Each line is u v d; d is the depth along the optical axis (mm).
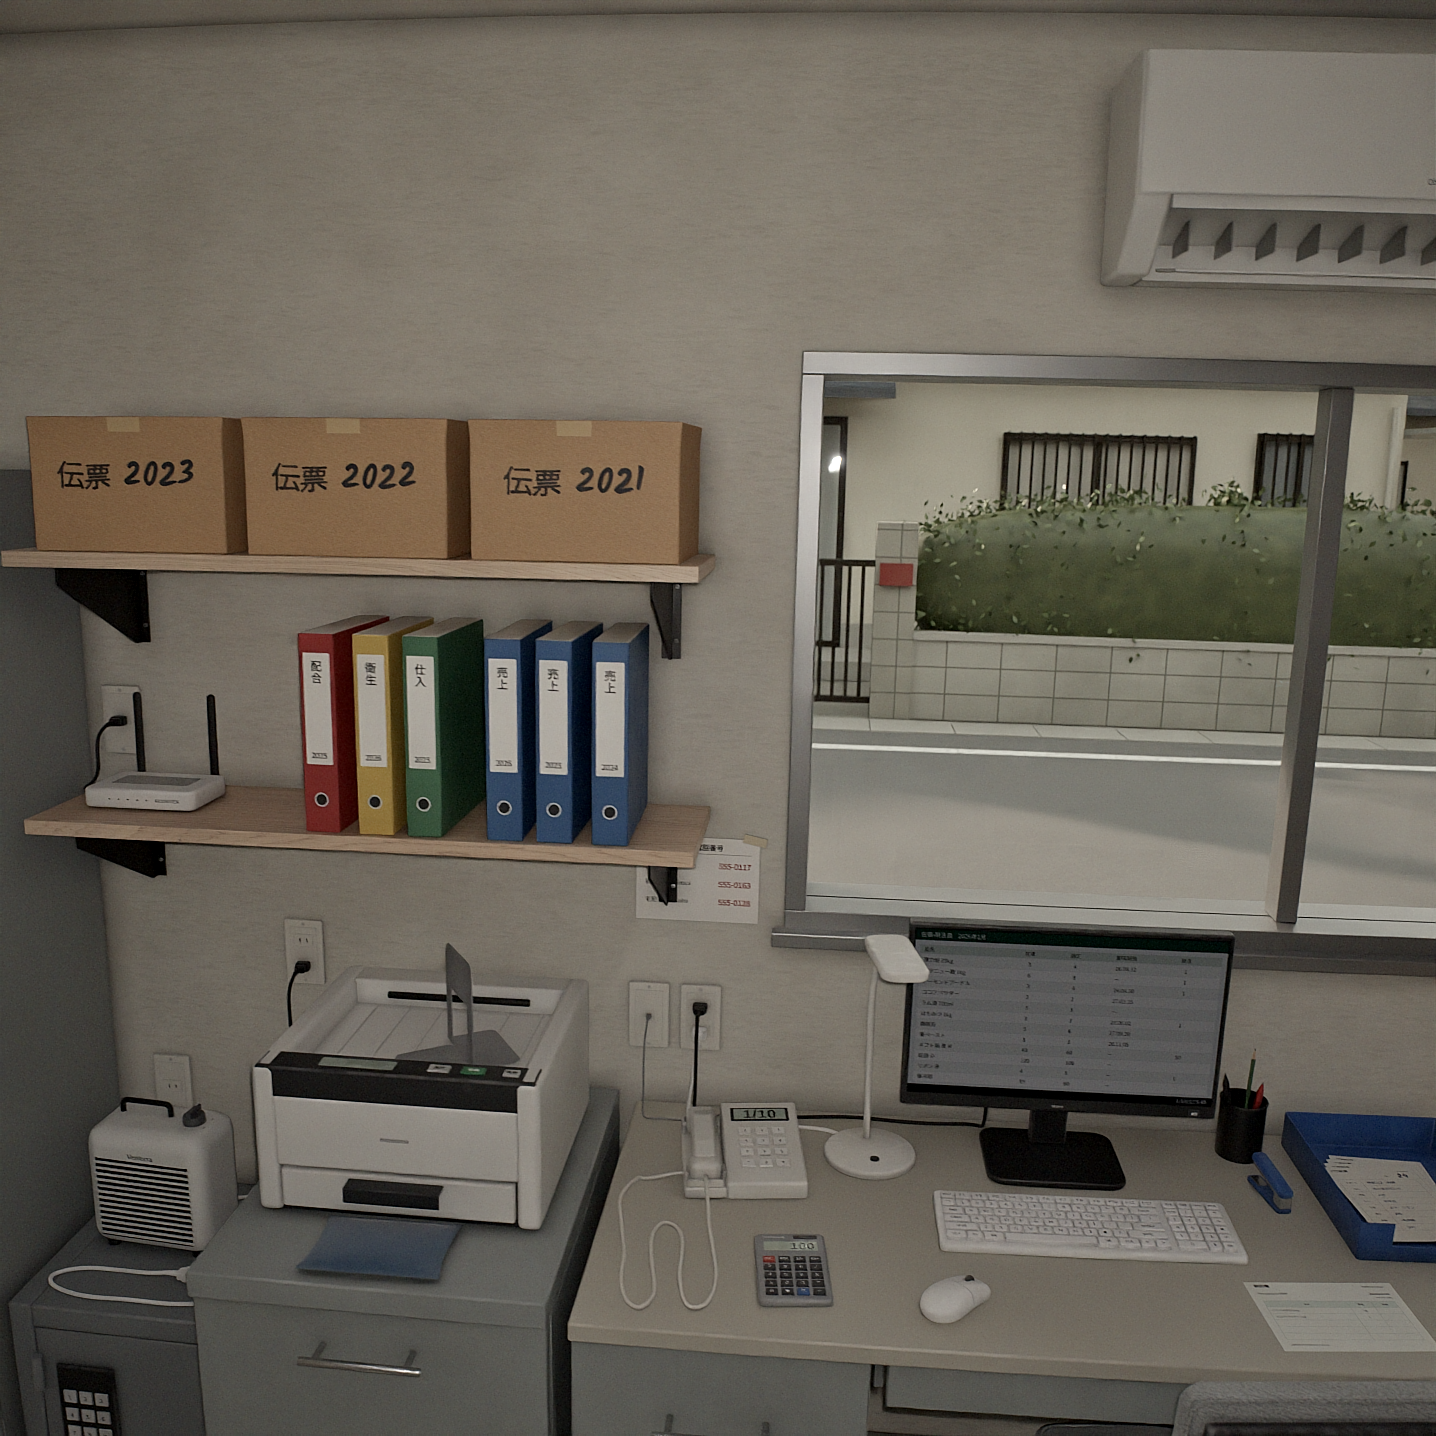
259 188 2032
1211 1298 1730
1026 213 1936
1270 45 1857
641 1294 1726
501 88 1969
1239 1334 1655
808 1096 2249
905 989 2194
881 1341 1639
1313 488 2055
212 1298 1716
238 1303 1728
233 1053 2337
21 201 2070
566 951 2237
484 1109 1792
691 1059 2255
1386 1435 1270
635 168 1975
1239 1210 1944
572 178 1986
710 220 1980
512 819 1929
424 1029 2046
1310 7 1808
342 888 2253
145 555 1887
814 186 1956
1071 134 1908
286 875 2258
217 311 2076
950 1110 2230
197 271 2067
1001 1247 1826
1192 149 1688
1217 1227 1861
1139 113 1702
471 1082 1786
